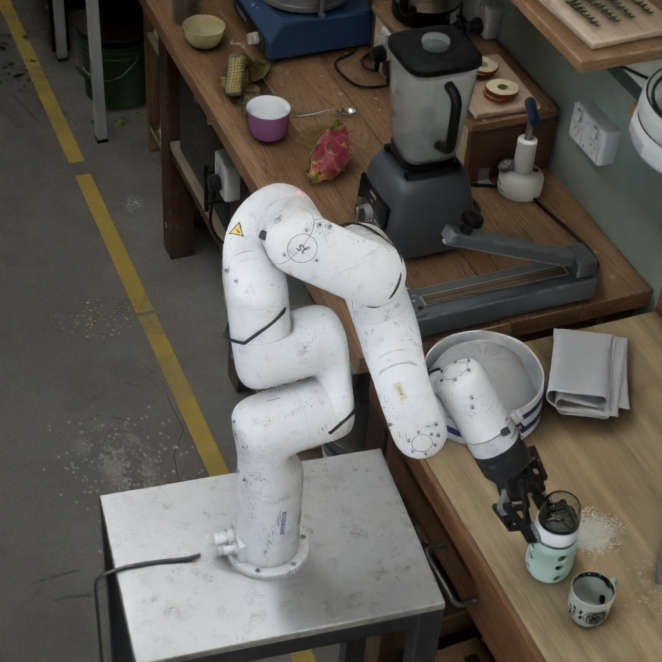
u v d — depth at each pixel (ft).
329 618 6.918
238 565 7.085
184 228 13.156
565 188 9.564
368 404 10.009
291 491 6.770
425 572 7.158
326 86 10.337
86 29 14.738
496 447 6.719
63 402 11.894
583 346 8.322
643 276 8.928
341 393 6.568
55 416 11.770
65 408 11.844
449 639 10.334
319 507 7.437
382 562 7.190
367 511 7.435
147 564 7.086
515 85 9.420
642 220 8.801
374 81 10.421
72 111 15.075
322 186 9.433
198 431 11.732
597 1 7.868
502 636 7.263
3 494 11.119
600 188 9.190
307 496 7.489
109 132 14.826
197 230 13.695
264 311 6.260
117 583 7.061
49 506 11.055
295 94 10.236
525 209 9.366
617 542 7.390
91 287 12.995
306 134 9.870
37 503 11.070
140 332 12.583
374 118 10.063
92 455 11.472
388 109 10.157
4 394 11.926
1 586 10.467
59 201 13.915
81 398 11.940
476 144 9.357
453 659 9.418
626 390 8.072
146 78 14.071
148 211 13.873
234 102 10.117
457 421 6.703
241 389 12.072
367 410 9.968
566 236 9.176
